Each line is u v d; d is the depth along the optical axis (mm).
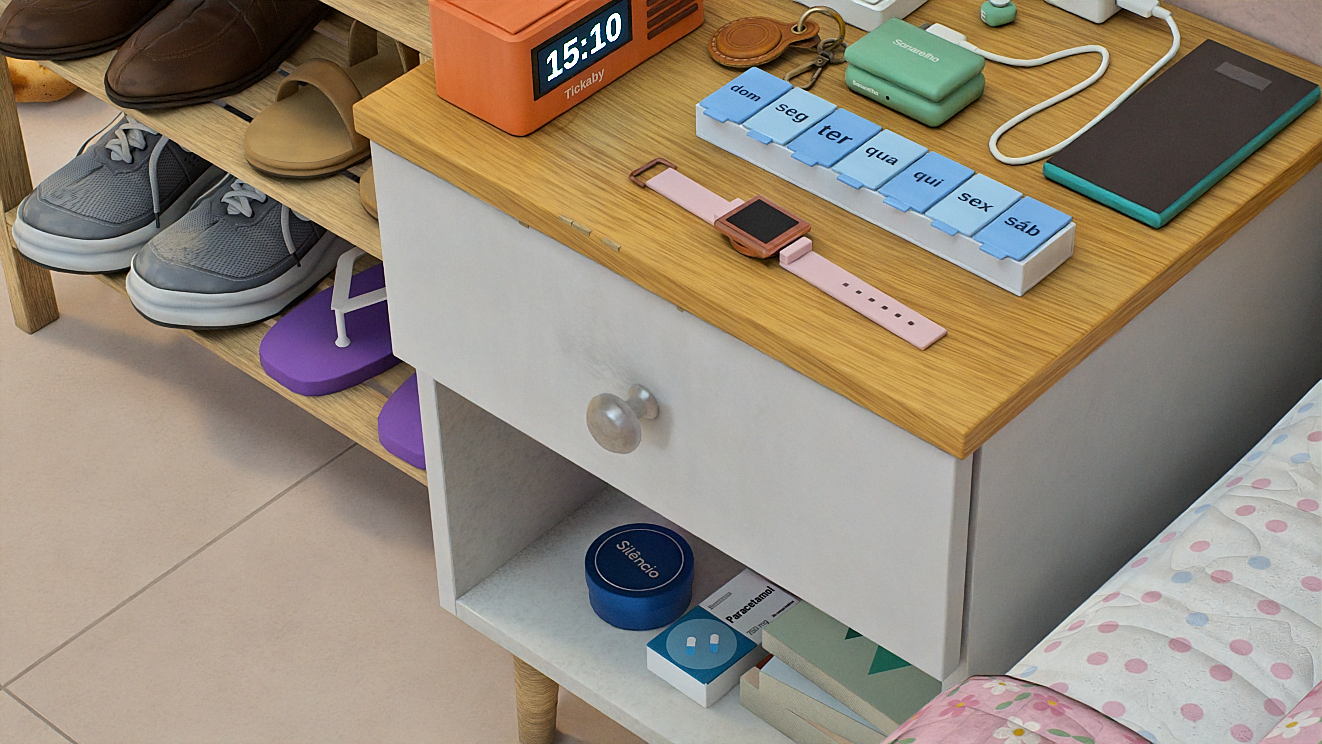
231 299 1964
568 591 1740
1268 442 1360
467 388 1565
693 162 1447
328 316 1973
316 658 1902
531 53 1438
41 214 2009
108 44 1935
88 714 1866
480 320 1520
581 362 1473
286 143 1823
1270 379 1554
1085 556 1461
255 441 2075
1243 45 1519
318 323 1967
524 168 1446
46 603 1948
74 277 2232
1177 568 1277
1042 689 1216
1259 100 1461
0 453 2071
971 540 1352
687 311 1387
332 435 2078
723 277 1372
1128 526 1488
